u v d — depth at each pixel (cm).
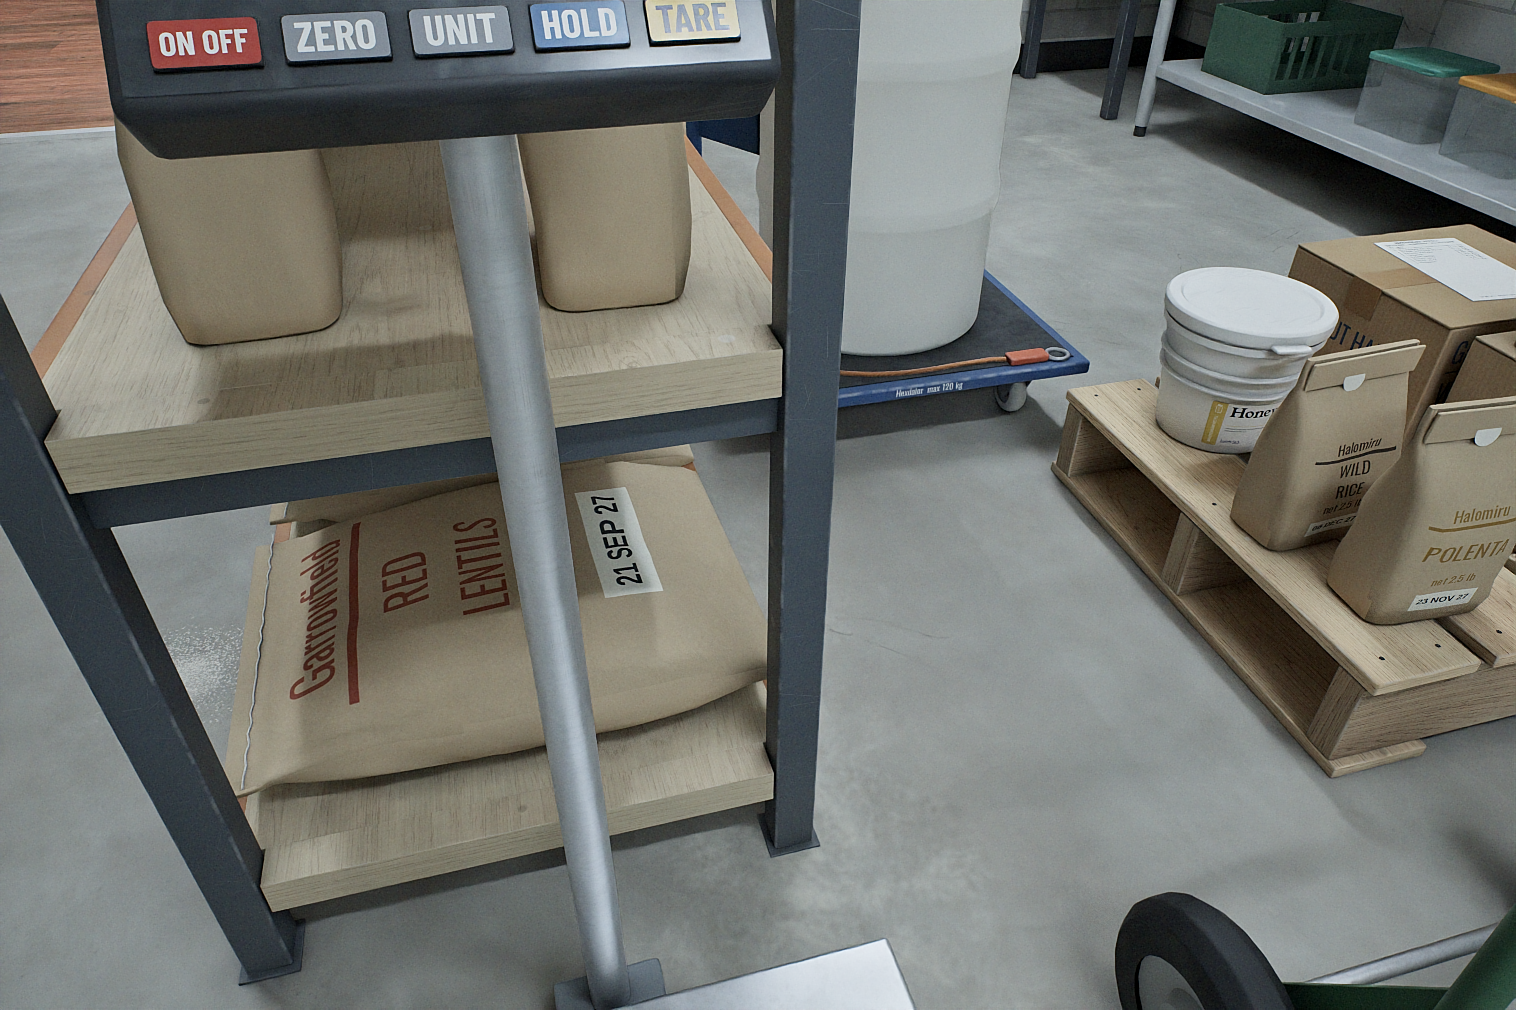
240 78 34.3
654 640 93.1
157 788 74.8
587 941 76.1
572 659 59.2
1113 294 207.9
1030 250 226.8
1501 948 54.6
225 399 62.2
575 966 90.9
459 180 42.3
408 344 68.2
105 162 274.5
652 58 37.4
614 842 101.4
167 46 33.7
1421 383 124.6
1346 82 263.6
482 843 88.4
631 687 91.8
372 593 97.9
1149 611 129.6
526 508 52.1
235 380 64.1
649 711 93.1
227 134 35.8
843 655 123.0
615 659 91.5
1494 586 111.9
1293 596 110.5
